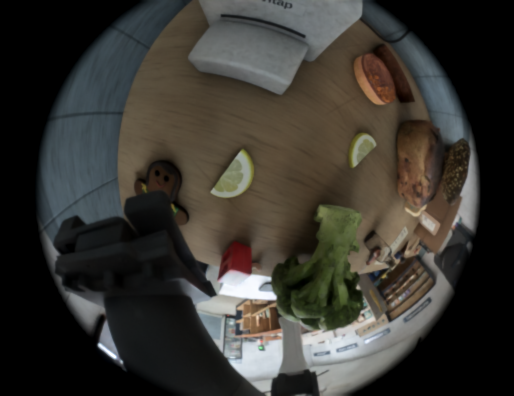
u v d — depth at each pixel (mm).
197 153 124
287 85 76
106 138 95
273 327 979
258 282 361
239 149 126
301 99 106
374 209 172
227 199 148
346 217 106
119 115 103
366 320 835
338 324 60
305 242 185
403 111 93
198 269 67
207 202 149
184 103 100
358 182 147
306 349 2034
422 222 203
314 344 2088
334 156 132
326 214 126
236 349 1848
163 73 78
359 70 72
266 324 1427
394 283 1271
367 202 163
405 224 222
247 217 159
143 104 90
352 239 107
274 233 173
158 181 126
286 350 123
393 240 245
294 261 187
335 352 1175
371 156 132
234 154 128
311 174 140
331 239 117
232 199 148
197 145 121
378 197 161
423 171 74
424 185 77
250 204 152
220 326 2612
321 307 82
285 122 116
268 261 200
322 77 93
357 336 1158
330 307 81
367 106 102
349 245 106
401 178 132
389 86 66
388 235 222
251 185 142
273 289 137
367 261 245
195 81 91
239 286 372
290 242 183
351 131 119
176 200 146
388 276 1696
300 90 101
